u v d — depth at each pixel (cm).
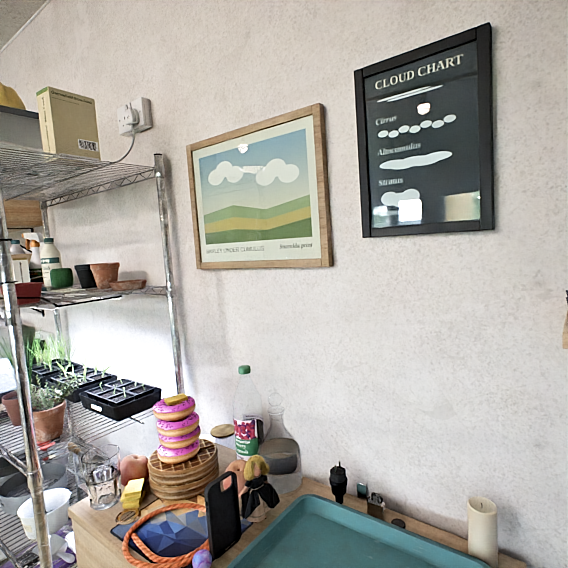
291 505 84.1
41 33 161.1
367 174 79.1
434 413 78.5
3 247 85.7
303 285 94.7
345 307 88.3
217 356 117.5
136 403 119.6
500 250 67.7
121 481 96.7
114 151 138.5
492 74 65.2
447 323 74.8
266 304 102.8
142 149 128.1
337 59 82.0
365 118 78.1
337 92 83.0
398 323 81.0
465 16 66.5
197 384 125.2
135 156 131.0
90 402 123.0
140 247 135.6
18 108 136.8
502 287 68.2
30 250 191.0
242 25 96.4
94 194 144.1
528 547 70.8
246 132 97.1
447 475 78.4
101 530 84.6
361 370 87.7
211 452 99.6
